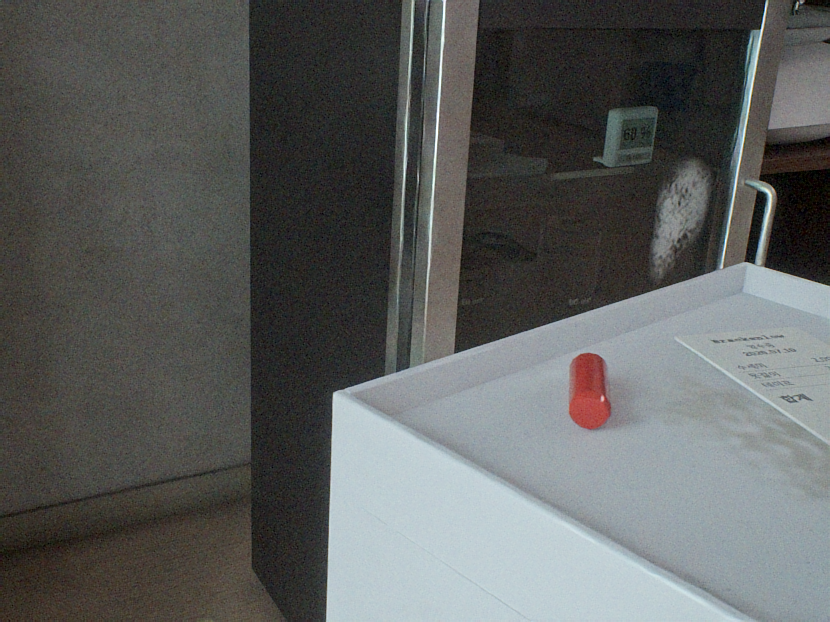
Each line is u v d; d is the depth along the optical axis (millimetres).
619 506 348
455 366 422
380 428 367
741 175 1037
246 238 1509
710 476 371
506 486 325
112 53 1326
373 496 378
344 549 400
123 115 1360
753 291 571
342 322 1055
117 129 1362
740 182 1040
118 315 1451
